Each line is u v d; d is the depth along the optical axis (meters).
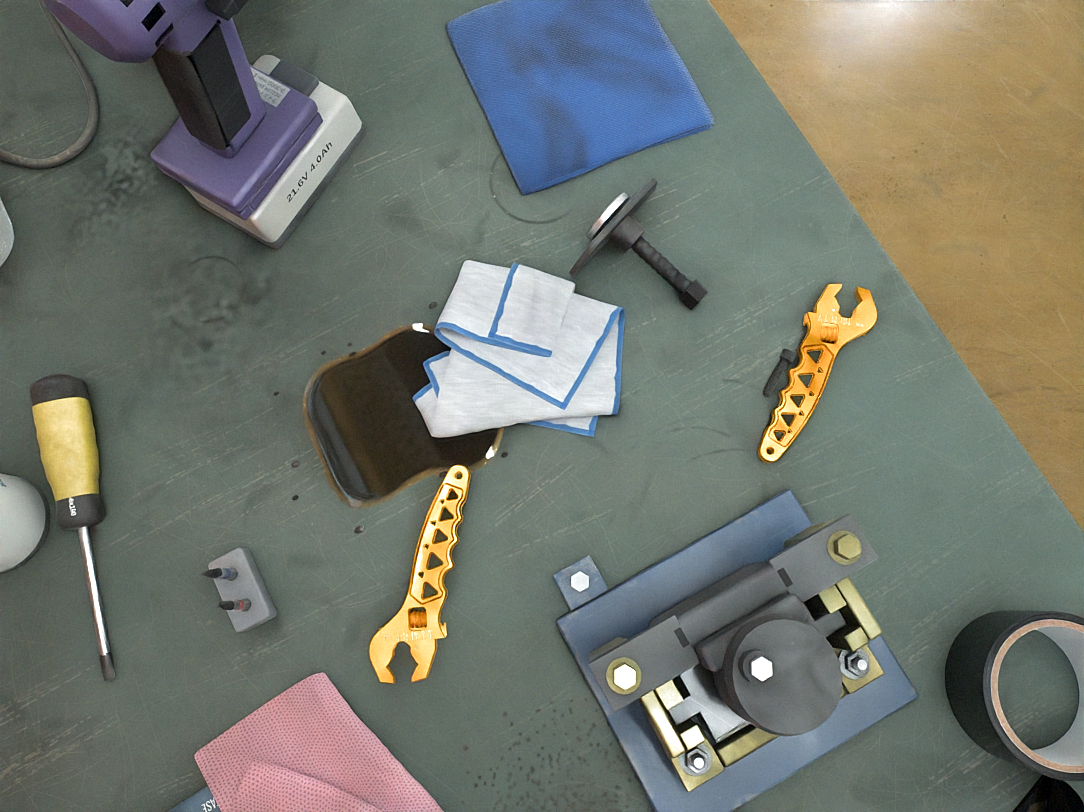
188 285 0.587
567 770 0.502
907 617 0.523
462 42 0.629
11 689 0.518
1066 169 1.486
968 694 0.483
